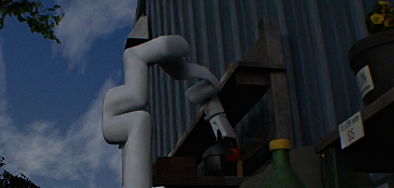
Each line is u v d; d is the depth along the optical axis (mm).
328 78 1920
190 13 4013
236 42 2956
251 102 2493
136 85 1767
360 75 847
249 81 2149
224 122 2127
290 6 2251
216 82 2070
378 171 915
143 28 5942
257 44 2412
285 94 2127
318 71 1959
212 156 2233
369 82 825
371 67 818
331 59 1903
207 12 3612
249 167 2788
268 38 2182
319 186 1321
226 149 2094
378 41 801
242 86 2168
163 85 5178
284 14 2318
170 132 4761
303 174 1325
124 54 1846
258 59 2406
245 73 2156
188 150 3253
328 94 1907
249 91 2366
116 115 1824
